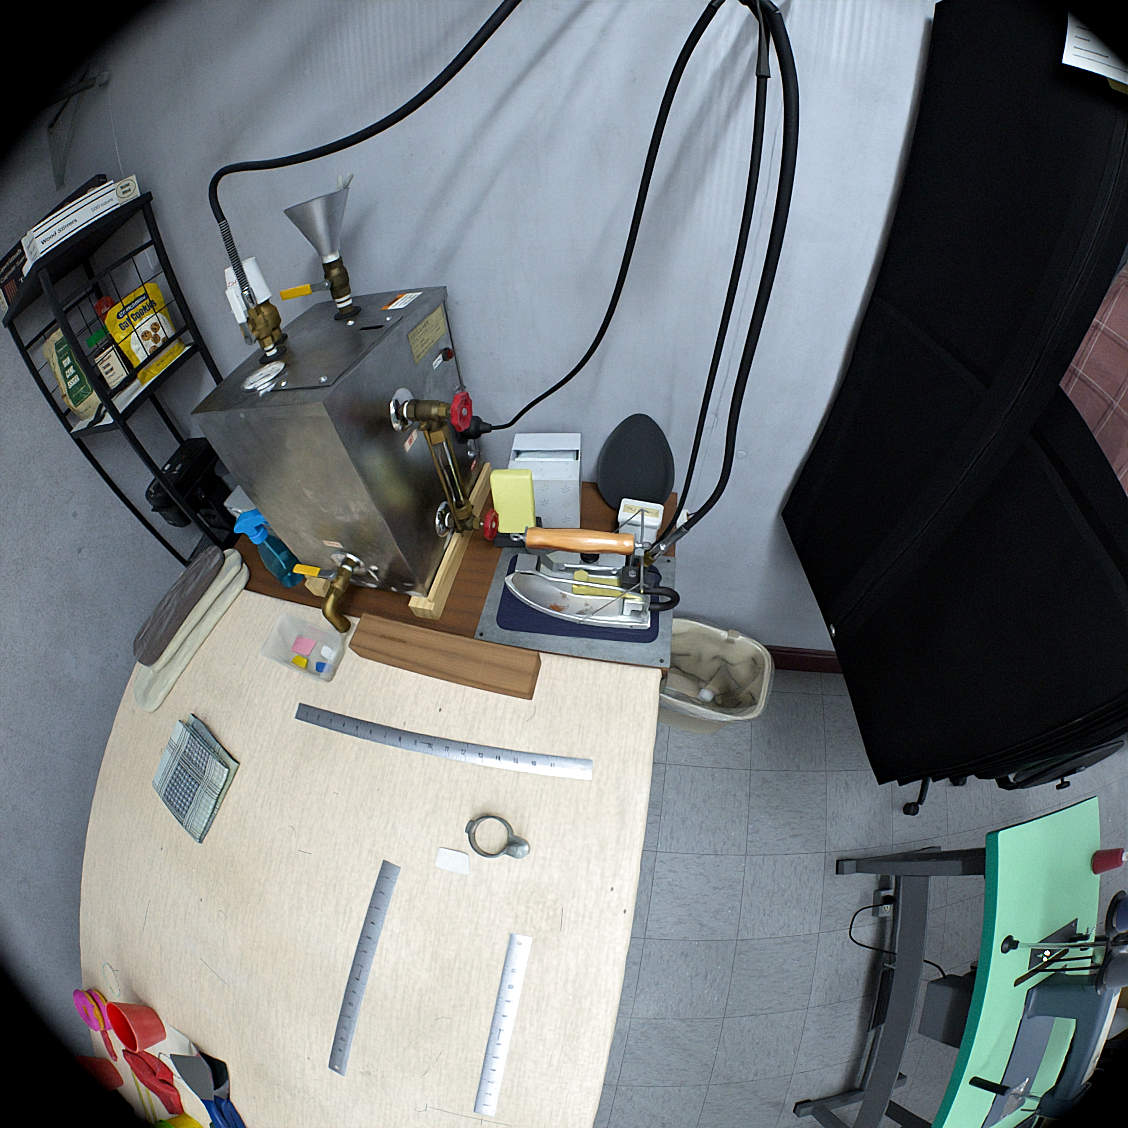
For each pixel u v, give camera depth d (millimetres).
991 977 308
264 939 324
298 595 675
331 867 417
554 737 555
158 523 806
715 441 740
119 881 276
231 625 619
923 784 1140
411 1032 286
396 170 382
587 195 420
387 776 506
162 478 546
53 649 433
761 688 1121
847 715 1406
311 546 564
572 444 726
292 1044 220
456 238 479
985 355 276
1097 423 174
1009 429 271
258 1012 238
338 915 377
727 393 652
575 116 327
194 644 570
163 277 445
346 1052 239
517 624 657
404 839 457
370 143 339
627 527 706
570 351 631
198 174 291
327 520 497
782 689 1476
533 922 407
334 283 410
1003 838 492
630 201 421
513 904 420
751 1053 688
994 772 458
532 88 293
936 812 1143
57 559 455
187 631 571
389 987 325
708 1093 595
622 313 565
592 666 618
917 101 199
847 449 553
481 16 195
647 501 746
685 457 784
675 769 1313
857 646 573
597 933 401
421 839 460
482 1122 199
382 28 184
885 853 1083
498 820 464
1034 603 250
